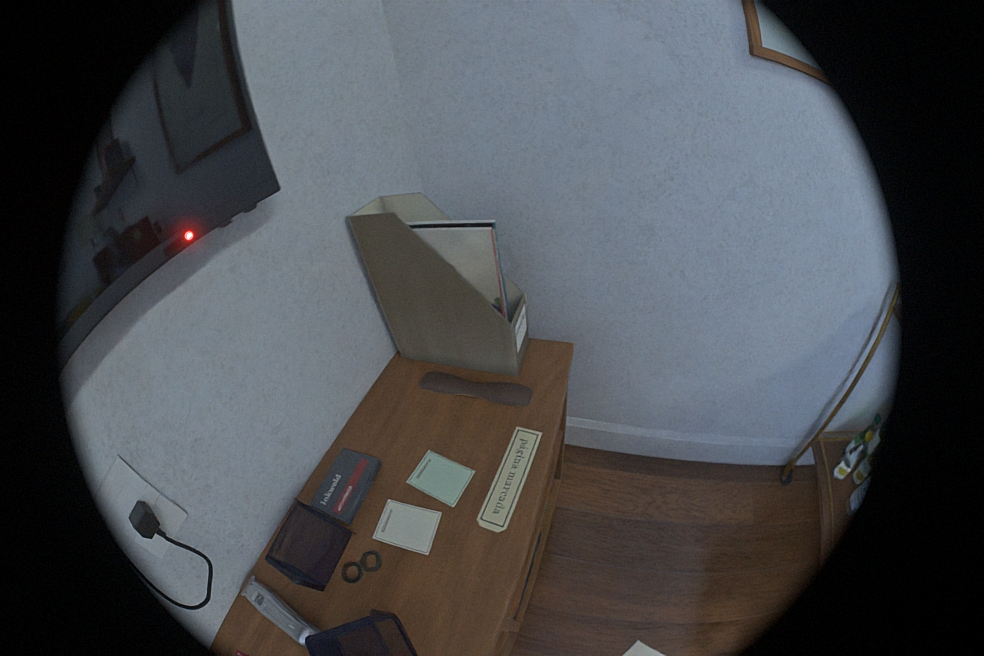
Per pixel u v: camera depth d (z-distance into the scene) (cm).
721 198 51.1
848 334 51.0
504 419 52.1
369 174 55.5
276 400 41.8
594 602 71.0
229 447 34.2
